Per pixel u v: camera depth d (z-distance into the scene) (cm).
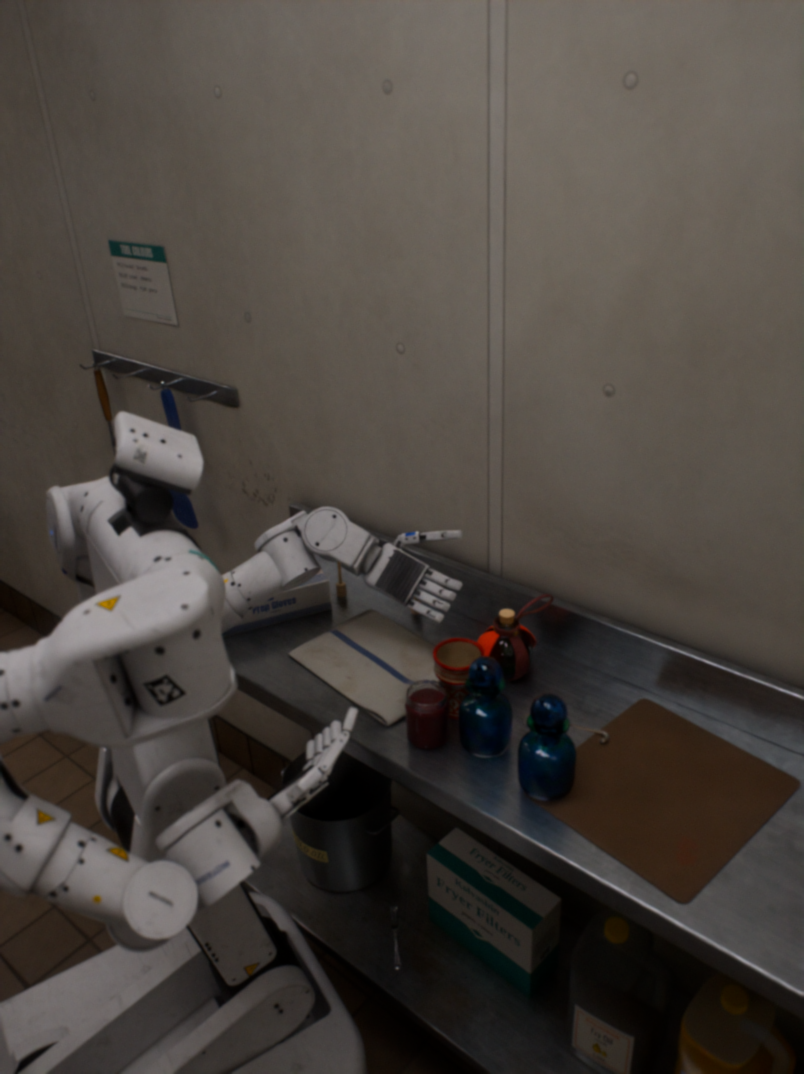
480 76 122.8
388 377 157.9
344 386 166.4
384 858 191.5
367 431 167.2
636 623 143.4
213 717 259.5
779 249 106.3
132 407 220.3
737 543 125.7
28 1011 155.3
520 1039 159.7
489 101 123.4
